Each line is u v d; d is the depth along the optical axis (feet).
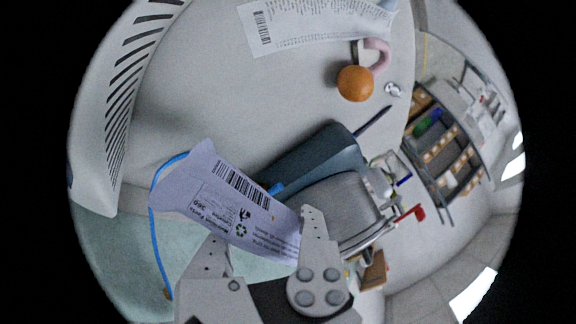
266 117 0.620
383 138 1.284
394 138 1.410
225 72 0.378
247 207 0.255
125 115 0.183
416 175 4.713
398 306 2.403
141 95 0.251
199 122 0.490
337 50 0.430
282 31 0.321
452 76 4.425
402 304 2.364
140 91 0.238
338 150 0.681
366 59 0.449
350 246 0.585
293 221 0.350
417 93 4.432
